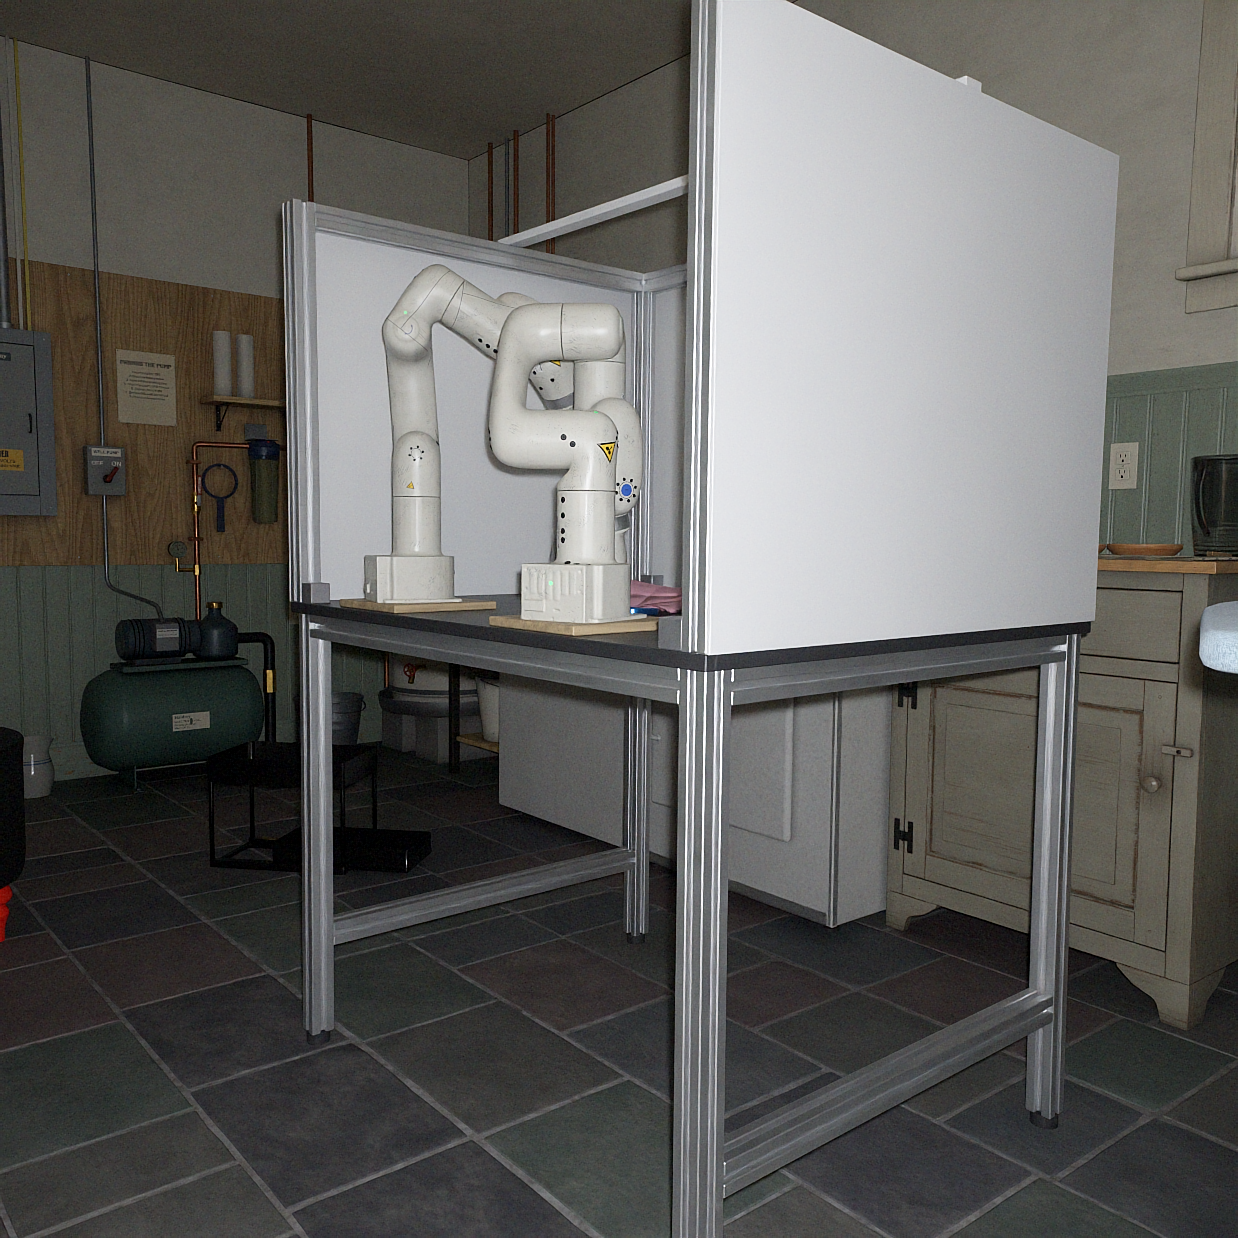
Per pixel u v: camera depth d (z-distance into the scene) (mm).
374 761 3226
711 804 1229
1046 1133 1773
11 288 3931
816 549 1291
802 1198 1591
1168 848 2155
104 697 3897
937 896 2568
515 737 3618
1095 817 2266
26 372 3885
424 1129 1760
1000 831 2434
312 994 2029
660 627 1250
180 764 4417
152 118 4203
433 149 4921
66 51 3997
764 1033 2107
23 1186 1615
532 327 1567
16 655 4033
